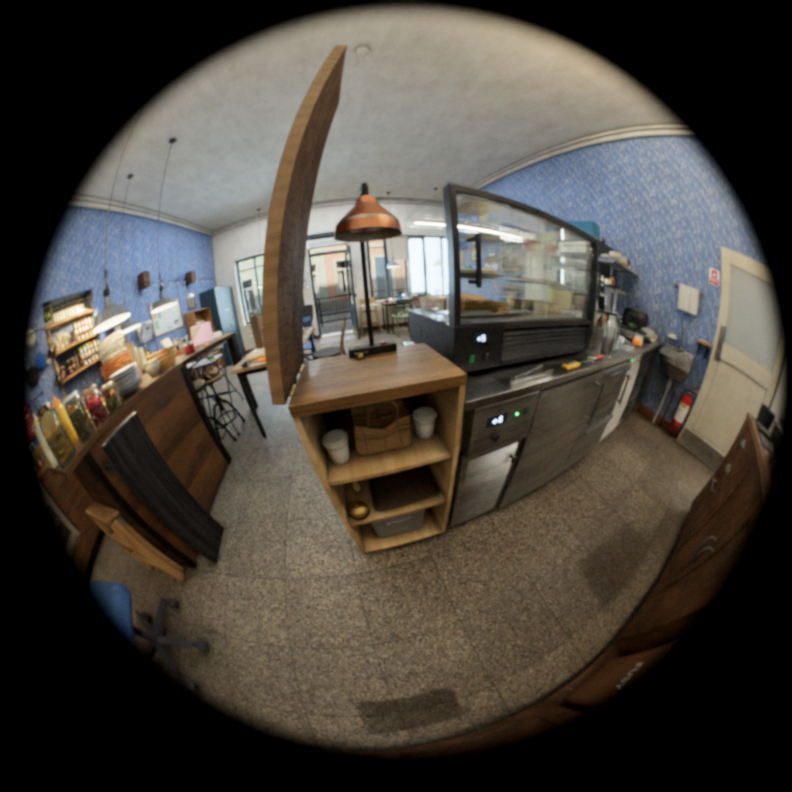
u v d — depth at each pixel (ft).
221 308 11.755
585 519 2.759
